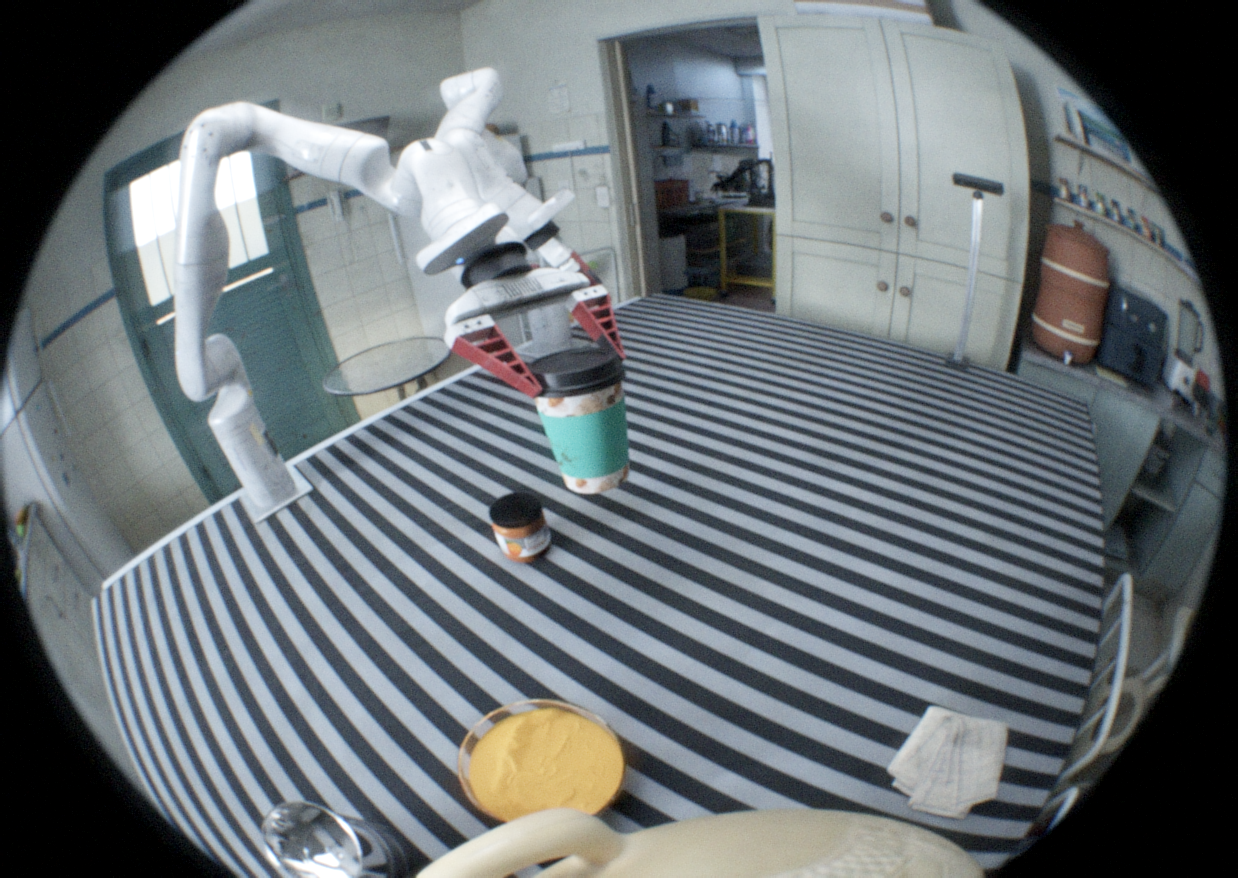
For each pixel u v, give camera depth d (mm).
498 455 856
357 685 474
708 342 1197
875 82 969
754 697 443
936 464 722
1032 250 1242
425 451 888
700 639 514
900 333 1409
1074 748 383
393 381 2243
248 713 418
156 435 1827
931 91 881
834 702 421
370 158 442
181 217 415
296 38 1407
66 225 895
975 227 819
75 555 1102
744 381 1011
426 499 766
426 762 394
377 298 2629
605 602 572
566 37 1840
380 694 466
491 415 978
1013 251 1015
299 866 211
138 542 1815
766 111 4773
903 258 1270
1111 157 637
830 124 1159
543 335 1169
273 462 752
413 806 347
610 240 2494
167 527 1969
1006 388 912
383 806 342
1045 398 863
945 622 474
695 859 138
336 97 1854
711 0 1338
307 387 2496
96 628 473
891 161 1112
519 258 452
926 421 830
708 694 453
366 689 470
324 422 2638
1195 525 753
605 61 1832
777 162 1342
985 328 1208
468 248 419
